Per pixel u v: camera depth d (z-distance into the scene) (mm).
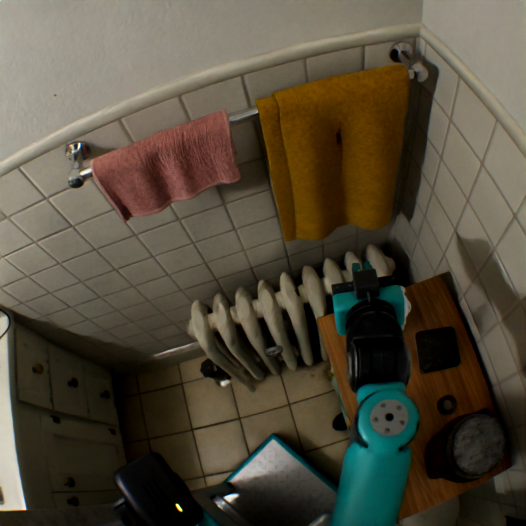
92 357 1474
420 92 700
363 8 535
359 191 806
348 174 770
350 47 595
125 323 1282
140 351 1531
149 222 877
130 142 670
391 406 380
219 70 585
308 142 644
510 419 664
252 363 1264
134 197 666
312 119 607
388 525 324
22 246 812
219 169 673
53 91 527
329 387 1558
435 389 751
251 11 510
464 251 748
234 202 898
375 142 670
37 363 1066
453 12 466
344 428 1446
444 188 755
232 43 553
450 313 817
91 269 969
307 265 1132
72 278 978
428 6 523
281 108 583
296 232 900
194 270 1105
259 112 590
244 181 845
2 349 957
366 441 367
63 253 881
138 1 448
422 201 894
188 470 1491
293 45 578
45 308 1069
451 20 483
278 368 1411
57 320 1148
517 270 558
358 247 1240
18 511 351
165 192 688
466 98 548
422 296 848
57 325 1176
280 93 583
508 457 642
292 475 1296
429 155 772
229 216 937
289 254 1165
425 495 653
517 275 562
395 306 507
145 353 1562
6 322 994
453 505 1005
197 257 1053
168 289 1159
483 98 490
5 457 807
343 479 369
